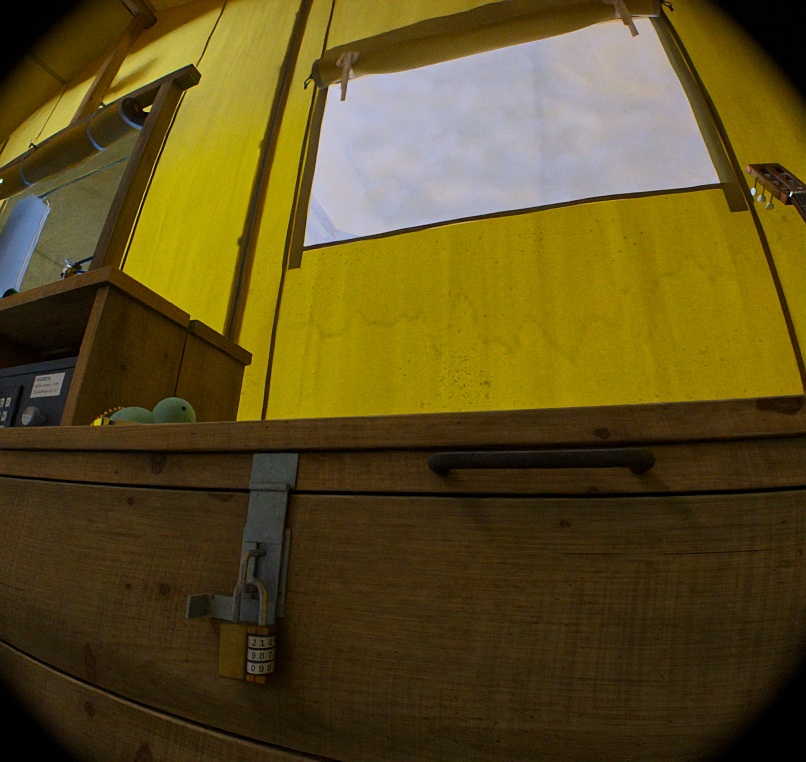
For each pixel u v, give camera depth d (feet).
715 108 3.117
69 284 2.389
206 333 3.011
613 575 0.780
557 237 3.248
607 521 0.814
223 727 0.896
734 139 3.030
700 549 0.747
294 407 3.504
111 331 2.320
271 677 0.864
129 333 2.438
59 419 2.364
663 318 2.806
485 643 0.808
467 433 0.927
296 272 3.960
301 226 4.105
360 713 0.829
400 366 3.317
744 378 2.518
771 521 0.720
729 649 0.676
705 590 0.722
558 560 0.818
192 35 6.721
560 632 0.775
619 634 0.744
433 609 0.857
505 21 3.775
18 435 1.402
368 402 3.306
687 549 0.754
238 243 4.376
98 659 1.048
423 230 3.668
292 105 4.888
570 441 0.860
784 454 0.748
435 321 3.346
